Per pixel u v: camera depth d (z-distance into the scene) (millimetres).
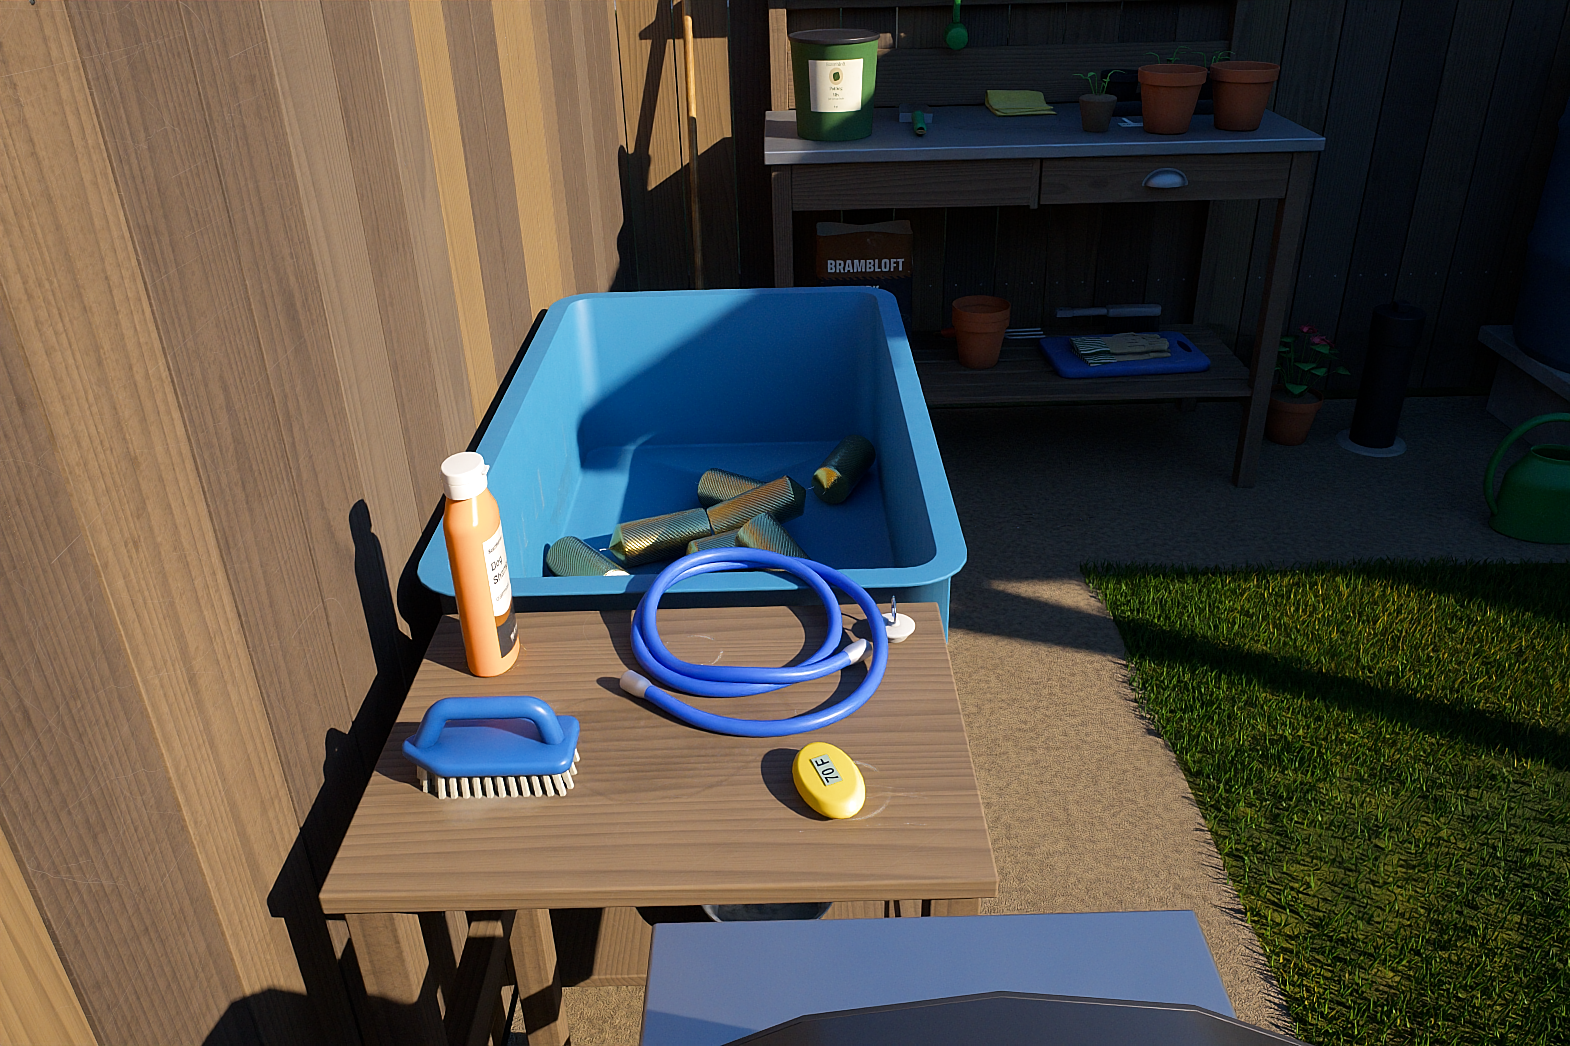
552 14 2212
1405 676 2348
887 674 1105
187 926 811
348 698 1117
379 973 934
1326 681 2370
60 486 682
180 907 803
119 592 740
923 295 3430
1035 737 2240
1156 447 3329
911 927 832
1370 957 1774
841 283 3073
